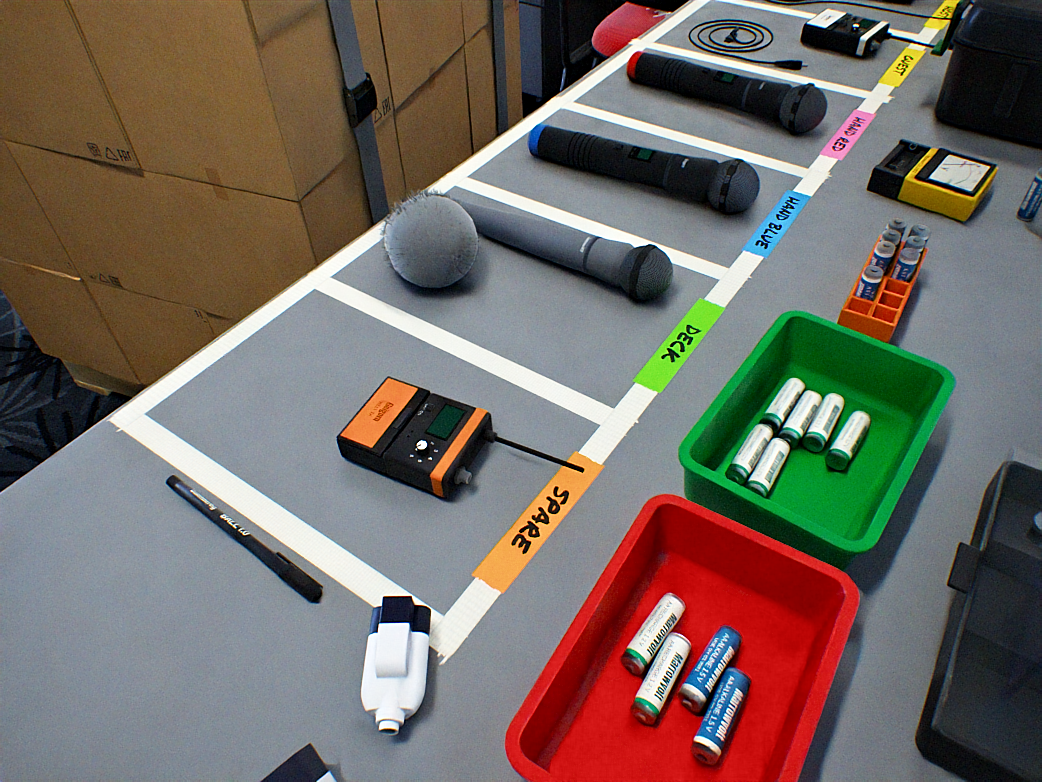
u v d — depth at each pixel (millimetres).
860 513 490
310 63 933
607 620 429
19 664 443
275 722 415
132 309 1321
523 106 2495
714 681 406
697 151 821
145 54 905
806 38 993
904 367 528
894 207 734
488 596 462
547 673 378
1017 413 549
